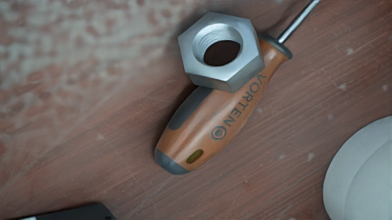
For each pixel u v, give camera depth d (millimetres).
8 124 352
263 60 360
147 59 366
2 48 338
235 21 353
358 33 406
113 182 385
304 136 418
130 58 363
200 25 356
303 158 424
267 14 381
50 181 371
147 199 396
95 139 372
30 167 365
